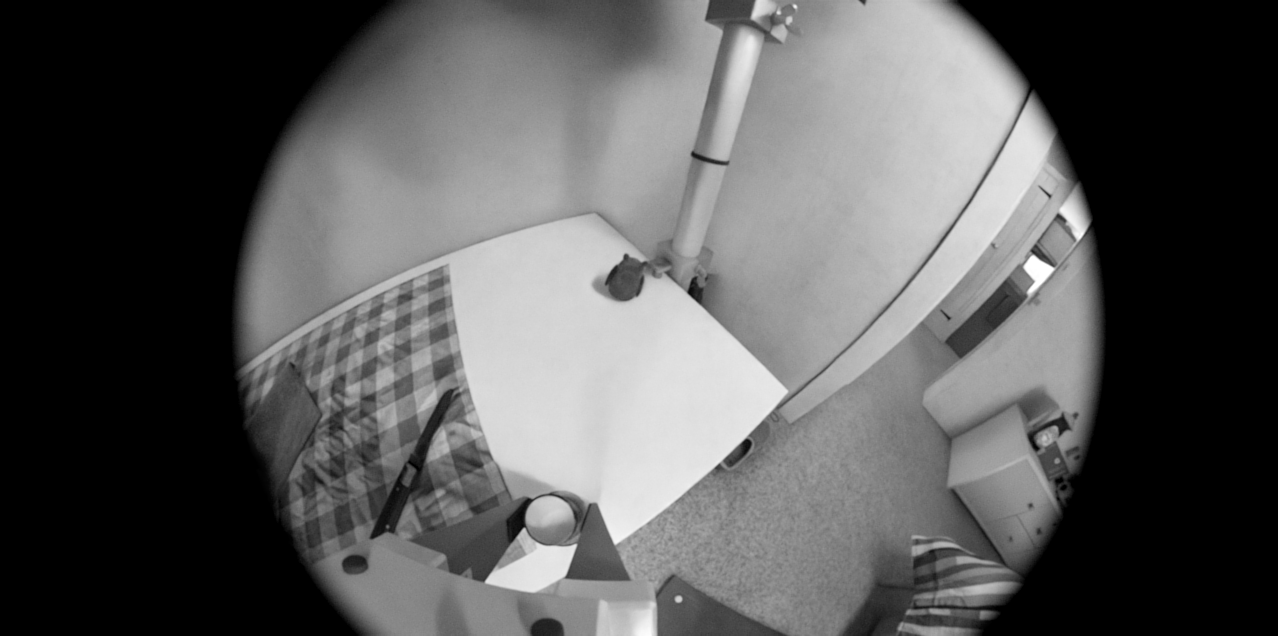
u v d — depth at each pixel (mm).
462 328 255
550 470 185
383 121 152
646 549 535
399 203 249
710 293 967
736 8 119
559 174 427
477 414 198
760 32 141
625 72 335
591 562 60
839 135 397
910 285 408
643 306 334
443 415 179
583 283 343
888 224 407
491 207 380
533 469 181
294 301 156
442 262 322
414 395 186
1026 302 508
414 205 272
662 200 653
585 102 345
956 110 182
